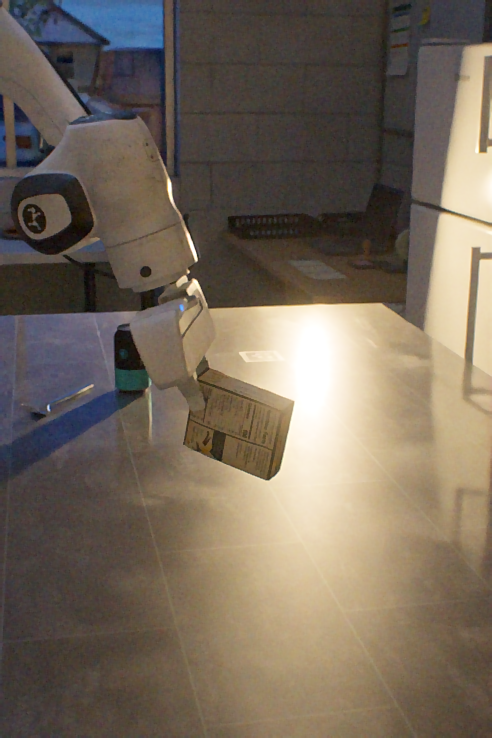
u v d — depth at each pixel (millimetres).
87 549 1125
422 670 901
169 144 4550
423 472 1354
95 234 1098
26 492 1277
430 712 841
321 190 4641
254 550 1127
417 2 4120
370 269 3651
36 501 1250
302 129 4549
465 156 2266
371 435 1492
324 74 4507
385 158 4601
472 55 2206
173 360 1042
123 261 1082
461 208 2300
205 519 1204
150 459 1391
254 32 4395
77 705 846
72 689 868
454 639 951
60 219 1083
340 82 4531
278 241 4250
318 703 852
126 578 1061
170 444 1448
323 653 926
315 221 4338
